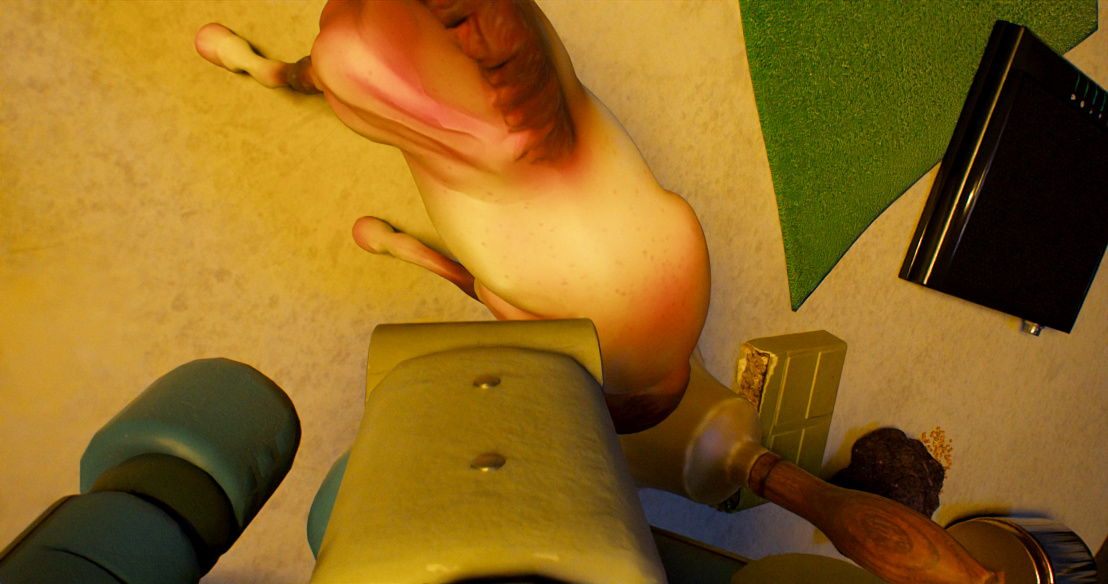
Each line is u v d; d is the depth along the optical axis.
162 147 0.292
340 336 0.346
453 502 0.061
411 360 0.092
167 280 0.303
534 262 0.237
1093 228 0.644
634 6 0.390
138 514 0.133
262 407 0.159
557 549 0.057
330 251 0.335
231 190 0.308
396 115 0.212
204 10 0.289
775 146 0.463
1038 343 0.703
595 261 0.238
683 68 0.416
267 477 0.157
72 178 0.279
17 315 0.279
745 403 0.413
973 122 0.548
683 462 0.401
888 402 0.596
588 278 0.239
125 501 0.134
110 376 0.301
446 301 0.371
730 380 0.494
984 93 0.547
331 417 0.353
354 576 0.056
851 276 0.536
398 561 0.056
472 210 0.232
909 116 0.526
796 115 0.466
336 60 0.212
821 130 0.482
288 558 0.358
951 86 0.543
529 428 0.073
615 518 0.061
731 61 0.433
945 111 0.545
